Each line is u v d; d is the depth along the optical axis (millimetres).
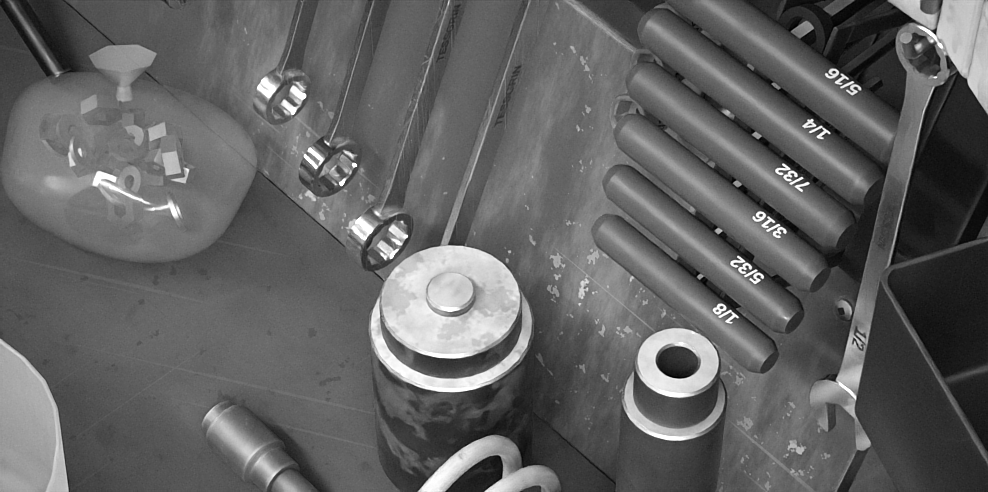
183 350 1103
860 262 930
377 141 1103
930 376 621
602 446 1059
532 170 1040
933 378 619
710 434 914
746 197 851
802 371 968
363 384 1091
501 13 1026
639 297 1018
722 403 917
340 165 1099
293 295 1121
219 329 1110
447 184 1079
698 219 874
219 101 1173
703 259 863
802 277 834
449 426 1000
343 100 1062
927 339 672
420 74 1021
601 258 1027
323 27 1106
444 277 986
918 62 719
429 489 928
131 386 1092
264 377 1094
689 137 850
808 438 976
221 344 1105
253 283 1125
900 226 770
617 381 1041
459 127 1064
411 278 993
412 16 1064
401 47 1074
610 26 986
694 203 858
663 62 929
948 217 897
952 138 886
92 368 1098
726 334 867
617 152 1003
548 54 1014
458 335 976
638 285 1017
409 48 1071
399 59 1078
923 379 626
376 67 1089
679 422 906
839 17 828
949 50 672
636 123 871
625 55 985
